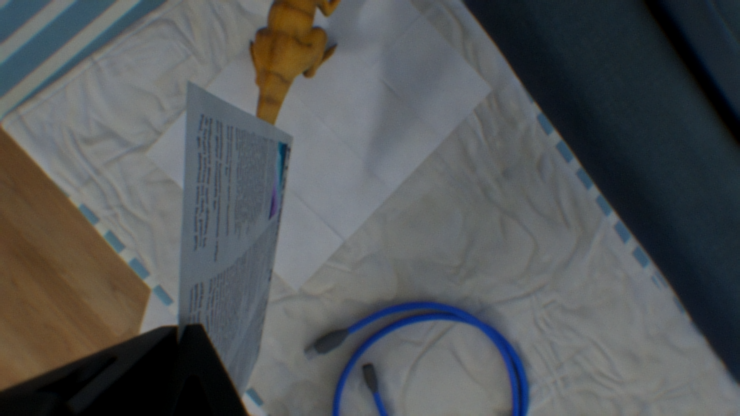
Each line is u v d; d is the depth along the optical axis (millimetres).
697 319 638
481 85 417
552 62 535
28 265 1305
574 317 450
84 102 400
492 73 415
